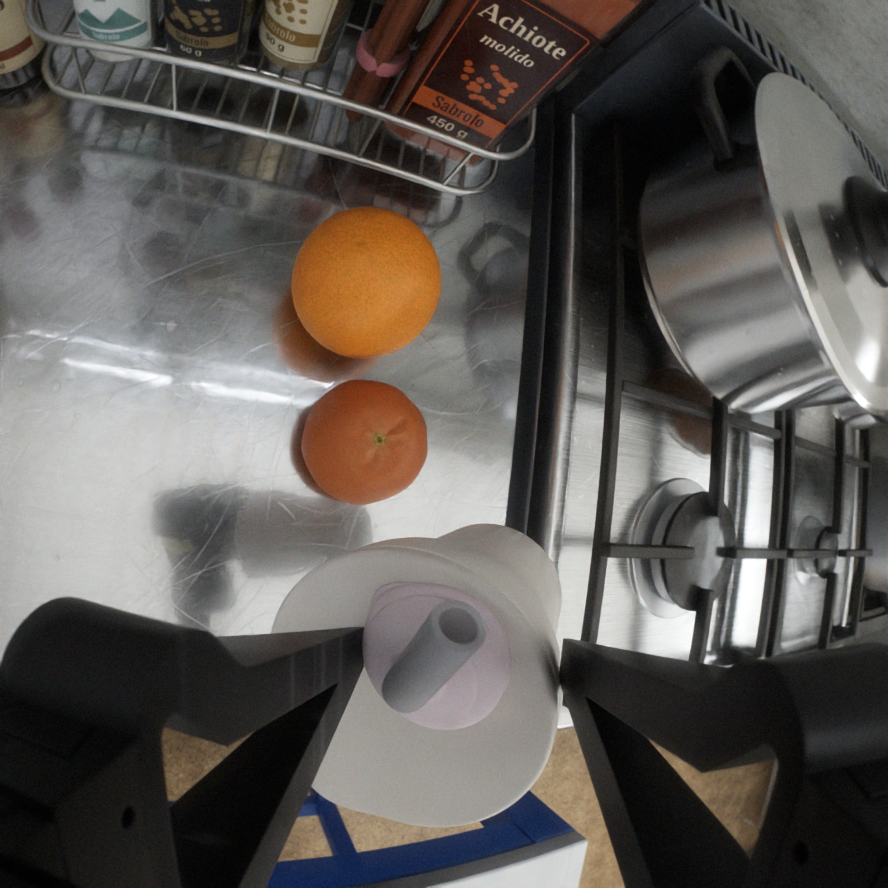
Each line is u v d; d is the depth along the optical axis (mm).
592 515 327
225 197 260
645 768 73
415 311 232
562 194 342
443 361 309
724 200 236
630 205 365
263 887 57
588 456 328
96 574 223
